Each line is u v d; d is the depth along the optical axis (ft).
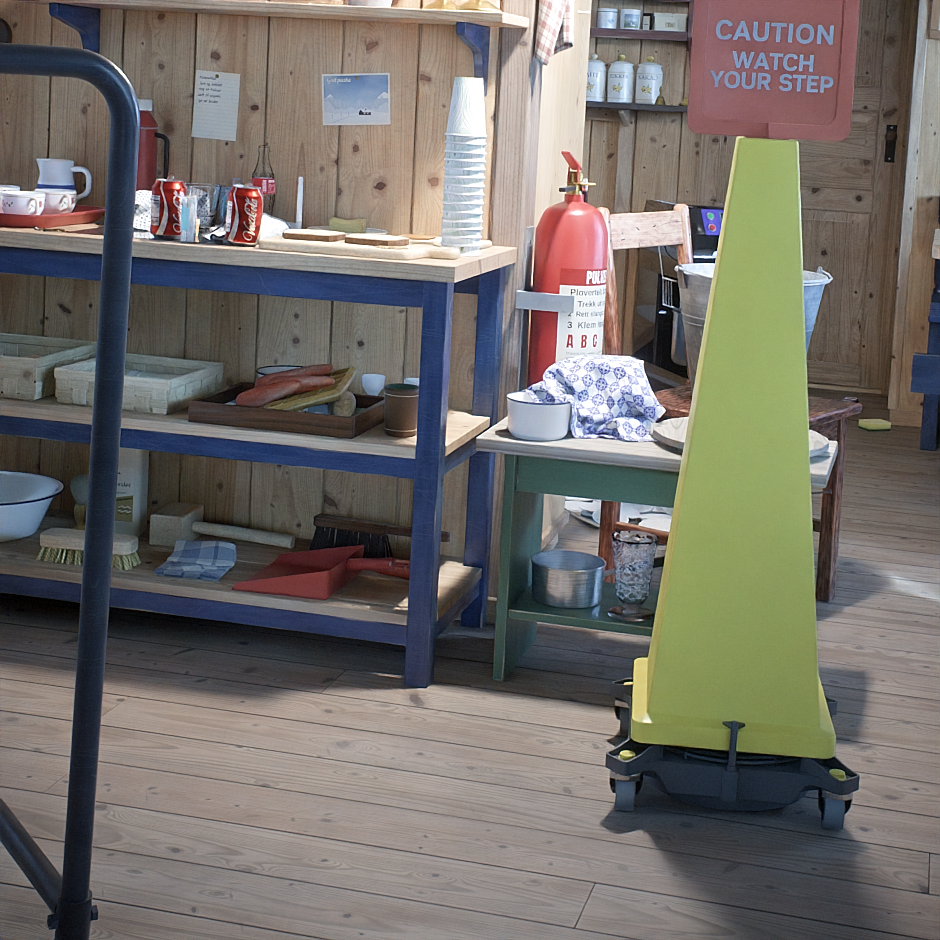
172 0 11.323
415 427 10.767
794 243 8.797
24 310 12.559
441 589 11.105
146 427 10.849
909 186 19.971
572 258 11.454
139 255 10.650
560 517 13.760
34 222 11.052
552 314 11.516
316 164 11.916
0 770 8.999
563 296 11.461
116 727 9.659
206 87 12.061
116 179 4.964
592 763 9.493
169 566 11.175
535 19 11.472
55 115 12.367
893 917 7.903
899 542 14.735
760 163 8.810
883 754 9.874
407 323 11.861
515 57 11.501
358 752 9.470
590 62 22.518
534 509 11.194
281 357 12.103
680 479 9.225
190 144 12.152
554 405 10.484
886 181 22.184
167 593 10.912
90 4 11.581
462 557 11.909
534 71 11.558
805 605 8.793
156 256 10.622
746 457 8.817
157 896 7.718
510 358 11.689
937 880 8.307
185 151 12.158
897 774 9.591
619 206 22.903
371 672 10.758
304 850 8.244
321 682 10.533
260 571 11.284
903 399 20.224
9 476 12.329
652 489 10.403
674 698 8.847
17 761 9.124
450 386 11.816
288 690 10.368
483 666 10.979
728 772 8.714
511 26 11.291
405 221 11.807
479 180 10.795
